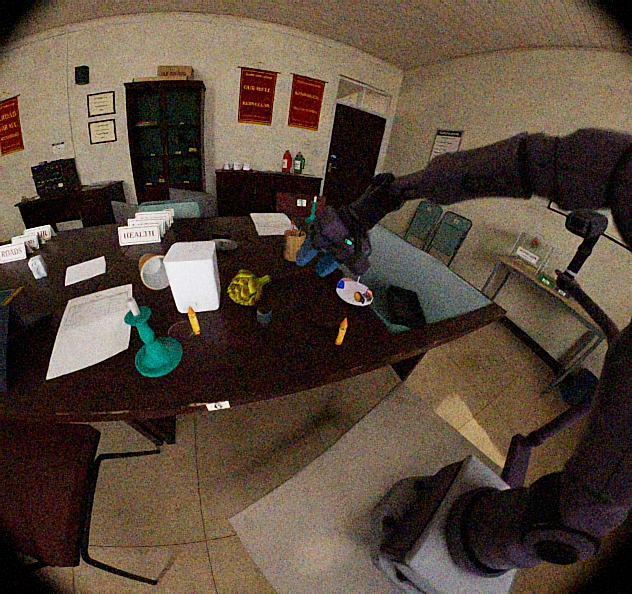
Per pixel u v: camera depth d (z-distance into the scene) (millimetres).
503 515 133
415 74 2371
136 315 292
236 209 2718
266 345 446
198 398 319
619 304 874
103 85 1405
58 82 1062
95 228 823
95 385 276
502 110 1507
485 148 137
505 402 1135
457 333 572
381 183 273
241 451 800
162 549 392
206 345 416
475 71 1587
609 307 954
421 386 1228
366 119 2933
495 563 98
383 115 2949
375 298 661
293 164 3036
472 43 1327
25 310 334
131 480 559
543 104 1113
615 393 61
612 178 57
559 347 1370
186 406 304
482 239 2104
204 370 367
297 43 1958
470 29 1127
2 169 1144
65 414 213
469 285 864
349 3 1247
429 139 2511
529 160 100
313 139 2896
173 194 1832
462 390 1216
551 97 1017
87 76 1216
